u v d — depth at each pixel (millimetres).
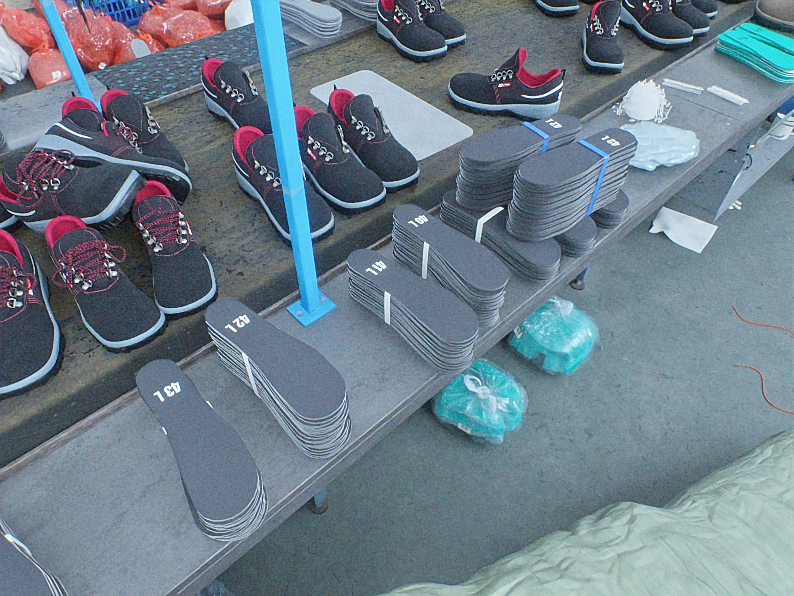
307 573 1378
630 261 2167
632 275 2113
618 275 2113
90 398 849
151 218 960
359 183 1117
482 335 943
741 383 1781
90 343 921
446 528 1457
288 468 775
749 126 1484
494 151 1018
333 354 911
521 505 1501
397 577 1374
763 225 2327
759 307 2008
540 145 1053
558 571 905
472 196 1063
